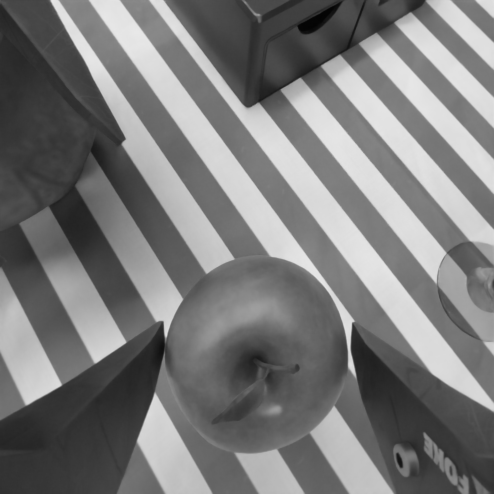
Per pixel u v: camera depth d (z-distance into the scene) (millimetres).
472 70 295
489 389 221
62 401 76
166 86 271
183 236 237
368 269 239
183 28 288
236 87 262
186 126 262
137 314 221
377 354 96
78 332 216
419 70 291
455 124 278
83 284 224
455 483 65
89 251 231
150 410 206
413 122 276
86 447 75
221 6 218
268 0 200
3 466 54
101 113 94
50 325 216
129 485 195
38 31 84
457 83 290
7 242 229
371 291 235
